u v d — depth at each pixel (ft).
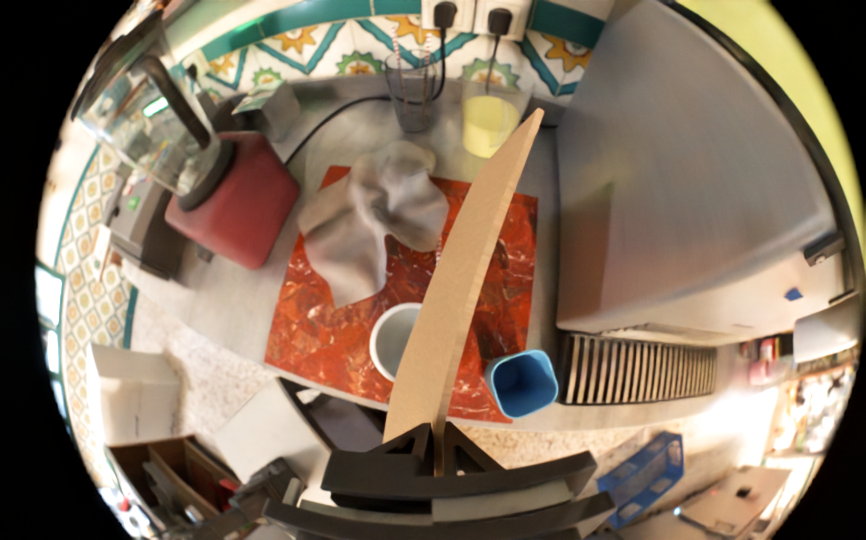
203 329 1.017
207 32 0.664
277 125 1.304
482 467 0.274
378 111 1.525
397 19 0.989
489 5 0.818
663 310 0.513
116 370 1.398
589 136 0.949
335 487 0.175
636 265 0.588
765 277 0.214
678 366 1.037
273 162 0.968
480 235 0.380
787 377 0.991
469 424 1.000
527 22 0.913
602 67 0.773
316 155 1.389
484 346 1.098
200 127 0.438
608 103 0.762
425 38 1.122
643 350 0.977
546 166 1.437
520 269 1.213
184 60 0.774
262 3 0.661
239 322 1.057
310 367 1.020
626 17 0.489
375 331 0.940
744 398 0.990
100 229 1.615
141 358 2.407
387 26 1.037
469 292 0.332
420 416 0.436
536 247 1.266
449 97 1.529
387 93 1.541
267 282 1.135
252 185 0.886
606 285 0.730
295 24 0.920
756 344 1.141
